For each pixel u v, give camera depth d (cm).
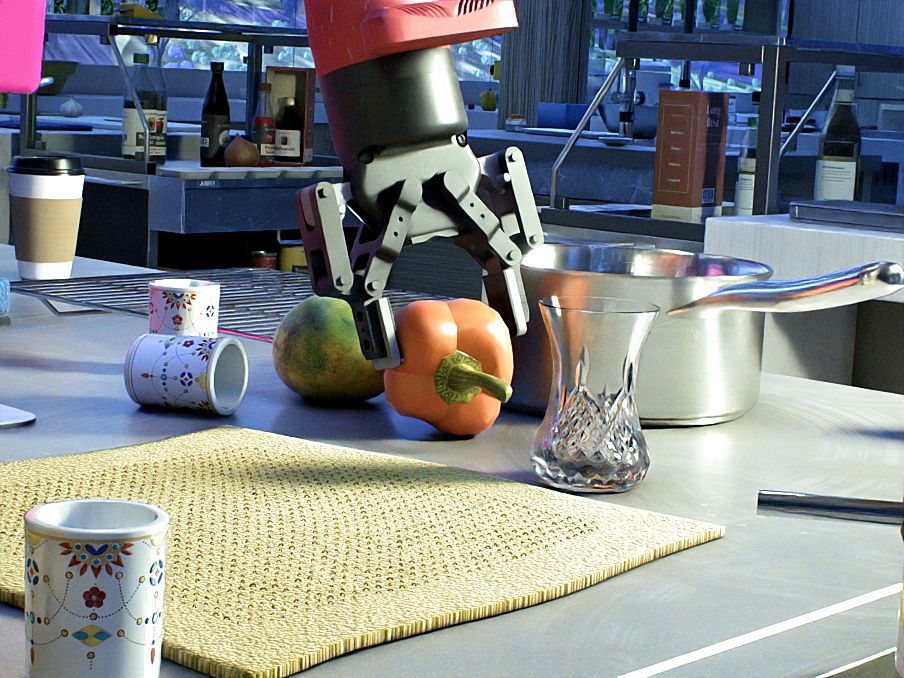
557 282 110.4
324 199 100.8
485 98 831.4
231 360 109.8
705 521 88.3
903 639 66.1
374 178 102.8
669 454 103.6
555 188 300.2
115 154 422.2
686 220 290.4
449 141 105.4
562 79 661.2
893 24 1088.2
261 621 67.6
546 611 72.2
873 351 271.6
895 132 697.0
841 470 101.6
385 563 76.6
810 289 97.5
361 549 78.6
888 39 1091.0
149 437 101.1
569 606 73.1
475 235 106.3
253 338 125.5
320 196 100.7
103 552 57.7
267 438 99.8
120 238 376.9
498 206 109.0
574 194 551.6
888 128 727.5
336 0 101.9
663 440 107.5
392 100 101.5
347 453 97.0
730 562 81.0
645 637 69.5
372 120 101.7
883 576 80.0
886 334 270.0
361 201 102.5
